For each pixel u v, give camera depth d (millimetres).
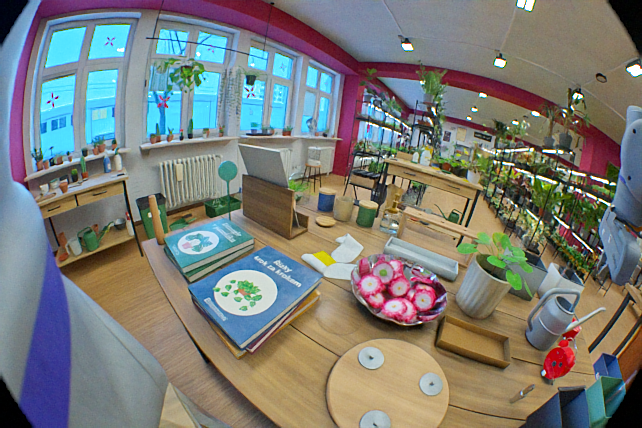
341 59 3333
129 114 1377
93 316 59
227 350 289
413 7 1404
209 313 291
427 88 2403
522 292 421
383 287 455
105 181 981
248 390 229
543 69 1151
